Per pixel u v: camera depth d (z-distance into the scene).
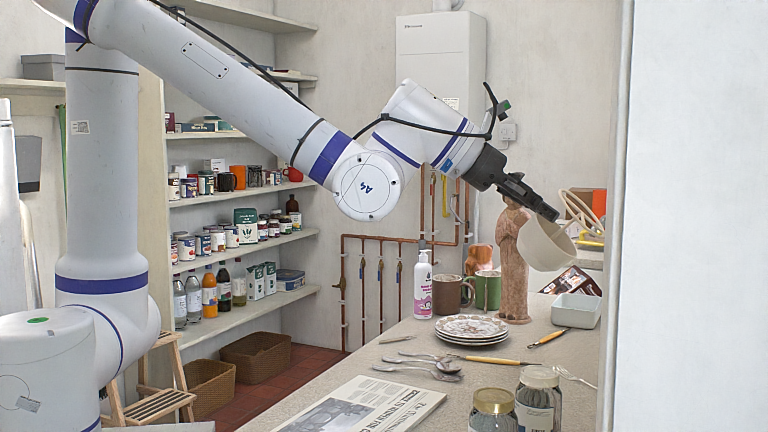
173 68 0.952
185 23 3.066
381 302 3.840
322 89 3.890
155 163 2.819
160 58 0.951
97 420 1.042
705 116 0.556
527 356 1.423
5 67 2.466
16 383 0.942
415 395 1.198
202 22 3.414
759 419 0.567
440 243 3.625
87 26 0.948
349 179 0.929
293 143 0.953
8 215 1.849
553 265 1.079
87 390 1.009
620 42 0.586
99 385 1.063
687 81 0.558
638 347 0.603
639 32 0.570
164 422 2.993
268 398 3.354
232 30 3.634
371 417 1.108
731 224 0.557
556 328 1.617
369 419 1.101
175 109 3.276
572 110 3.283
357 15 3.731
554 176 3.363
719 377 0.577
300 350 4.062
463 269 3.544
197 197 3.051
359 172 0.926
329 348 4.098
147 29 0.947
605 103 3.211
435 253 3.706
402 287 3.824
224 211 3.665
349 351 4.039
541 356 1.423
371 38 3.711
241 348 3.775
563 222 2.910
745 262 0.556
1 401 0.949
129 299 1.157
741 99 0.543
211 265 3.376
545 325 1.641
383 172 0.924
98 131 1.102
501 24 3.383
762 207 0.546
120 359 1.117
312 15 3.857
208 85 0.950
